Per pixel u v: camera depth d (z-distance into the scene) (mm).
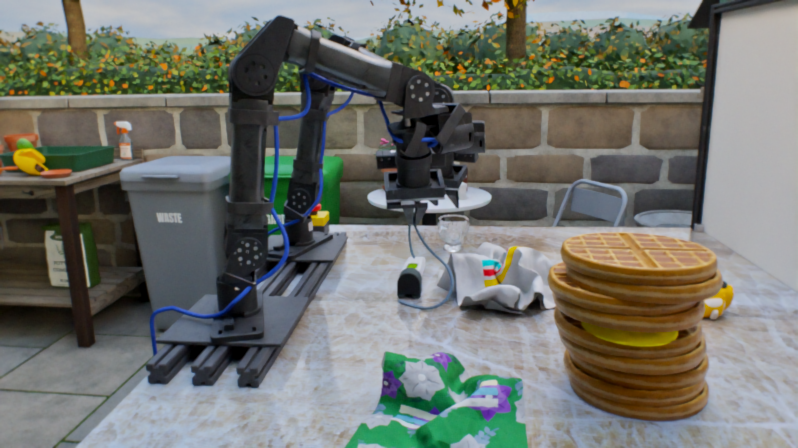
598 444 681
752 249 1302
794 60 1140
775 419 721
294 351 922
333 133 3304
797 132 1131
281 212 2873
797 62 1130
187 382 832
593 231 1579
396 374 741
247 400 784
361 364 878
